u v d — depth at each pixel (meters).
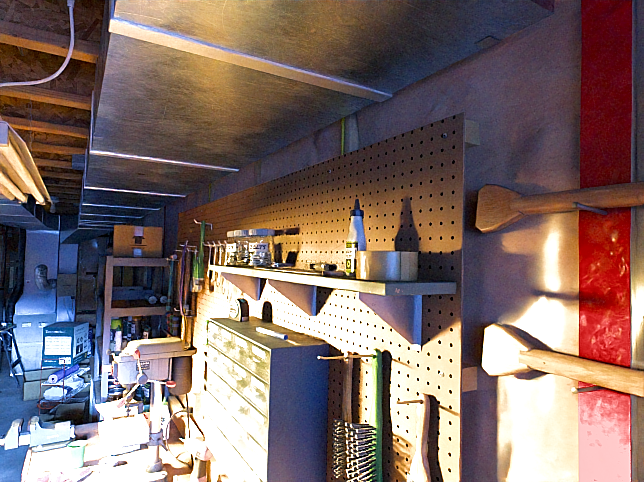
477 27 0.602
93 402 3.205
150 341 1.798
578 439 0.553
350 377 0.916
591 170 0.552
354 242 0.799
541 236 0.624
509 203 0.627
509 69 0.683
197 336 2.082
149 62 0.738
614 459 0.516
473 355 0.722
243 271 1.130
